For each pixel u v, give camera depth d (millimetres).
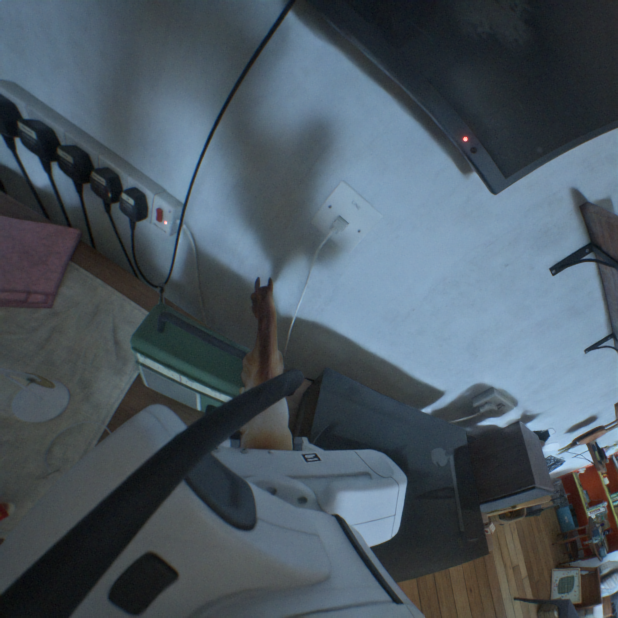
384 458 173
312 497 98
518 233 352
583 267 421
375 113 174
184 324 139
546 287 450
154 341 115
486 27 68
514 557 1508
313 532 53
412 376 600
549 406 907
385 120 186
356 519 110
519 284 436
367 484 119
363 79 131
